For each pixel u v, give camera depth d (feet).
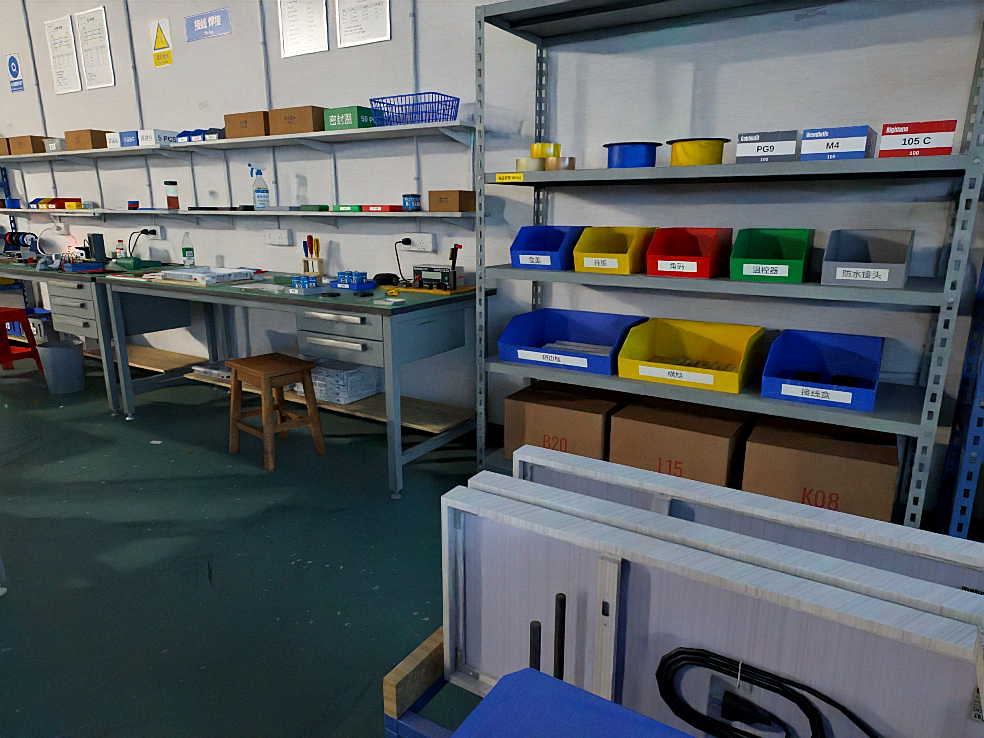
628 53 8.080
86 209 13.980
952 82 6.501
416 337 8.628
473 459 9.893
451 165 9.778
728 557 3.120
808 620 2.745
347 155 10.817
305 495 8.646
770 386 6.576
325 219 11.013
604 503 3.505
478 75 7.428
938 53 6.513
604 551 3.099
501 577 3.594
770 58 7.281
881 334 7.254
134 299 12.147
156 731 4.769
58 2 14.231
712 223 7.959
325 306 8.351
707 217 7.975
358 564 6.968
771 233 7.142
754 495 3.610
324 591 6.479
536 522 3.290
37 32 14.900
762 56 7.319
